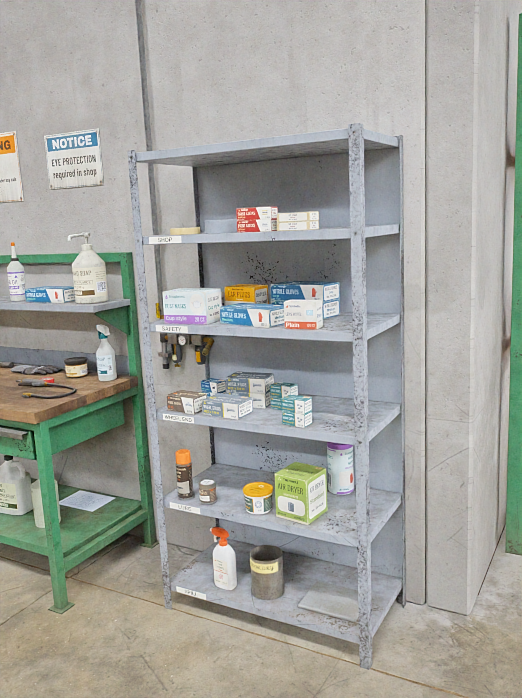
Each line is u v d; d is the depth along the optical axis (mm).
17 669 2474
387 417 2440
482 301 2549
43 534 3077
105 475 3504
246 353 2914
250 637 2596
